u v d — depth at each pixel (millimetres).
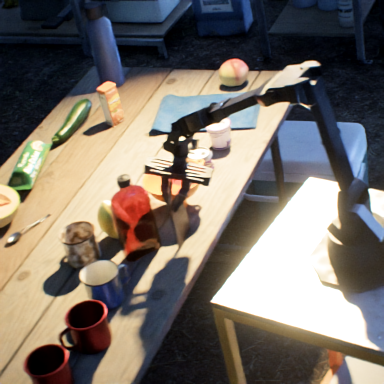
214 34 4675
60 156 2571
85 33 4695
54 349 1840
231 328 1973
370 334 1772
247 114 2557
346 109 3904
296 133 3190
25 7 4923
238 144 2456
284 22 4364
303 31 4253
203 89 2733
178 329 3002
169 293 2019
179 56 4585
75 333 1877
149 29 4609
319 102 1750
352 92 4007
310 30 4248
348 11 4152
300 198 2164
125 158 2501
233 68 2665
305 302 1877
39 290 2109
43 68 4754
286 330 1852
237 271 1993
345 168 1830
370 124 3776
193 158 2337
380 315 1809
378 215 1930
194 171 2045
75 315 1928
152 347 1897
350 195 1835
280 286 1929
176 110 2647
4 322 2041
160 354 2924
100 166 2491
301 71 1757
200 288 3145
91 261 2137
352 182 1852
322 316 1835
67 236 2164
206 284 3156
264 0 4937
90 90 2858
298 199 2162
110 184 2411
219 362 2850
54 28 4543
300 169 3067
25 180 2424
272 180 3134
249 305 1900
